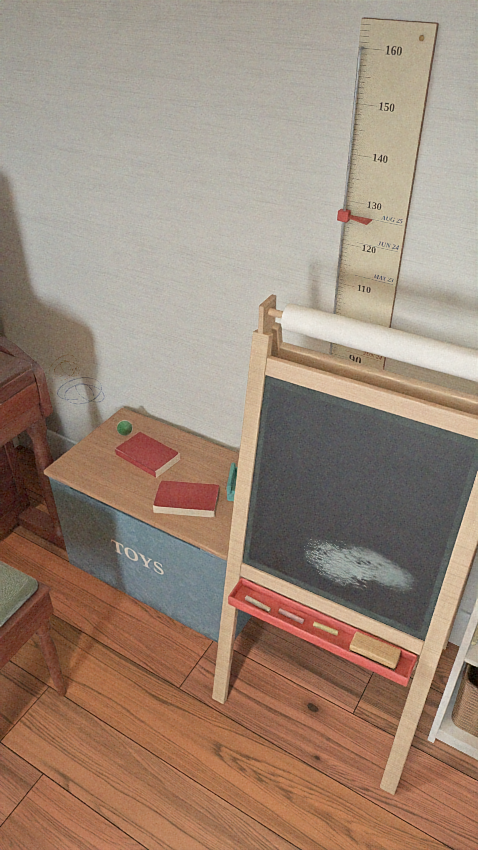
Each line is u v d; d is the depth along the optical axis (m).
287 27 1.363
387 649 1.504
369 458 1.384
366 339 1.277
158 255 1.879
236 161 1.590
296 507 1.524
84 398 2.443
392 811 1.687
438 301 1.510
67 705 1.913
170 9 1.473
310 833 1.647
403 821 1.668
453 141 1.313
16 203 2.073
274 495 1.542
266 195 1.596
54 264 2.133
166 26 1.500
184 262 1.843
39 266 2.177
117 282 2.025
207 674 1.989
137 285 1.987
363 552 1.481
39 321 2.336
